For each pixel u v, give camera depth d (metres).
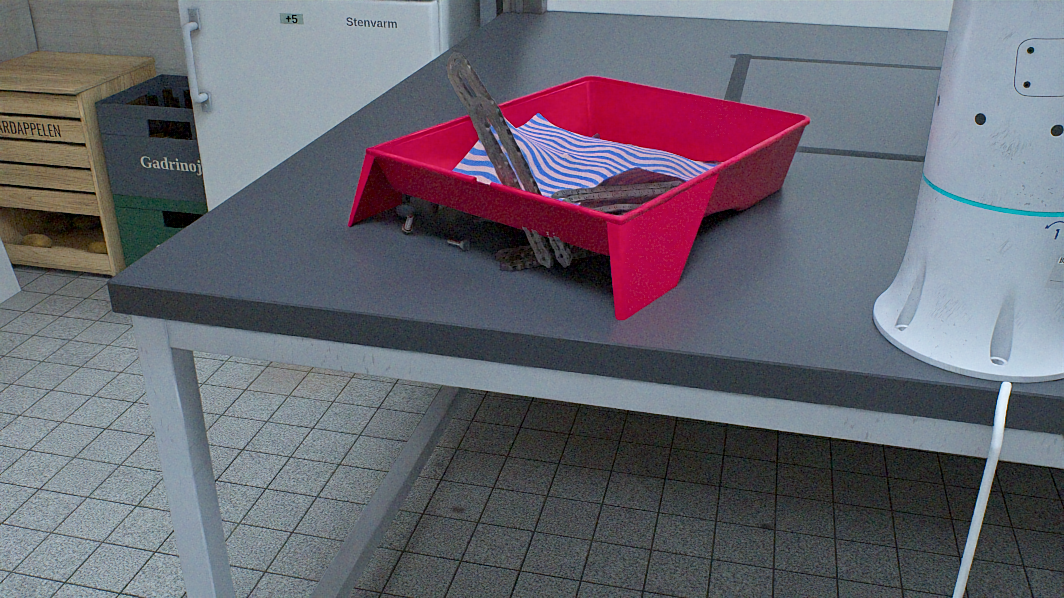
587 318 0.786
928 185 0.717
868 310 0.799
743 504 1.831
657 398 0.773
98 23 2.752
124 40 2.756
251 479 1.895
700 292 0.828
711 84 1.445
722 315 0.791
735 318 0.786
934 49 1.661
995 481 1.893
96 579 1.647
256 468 1.927
